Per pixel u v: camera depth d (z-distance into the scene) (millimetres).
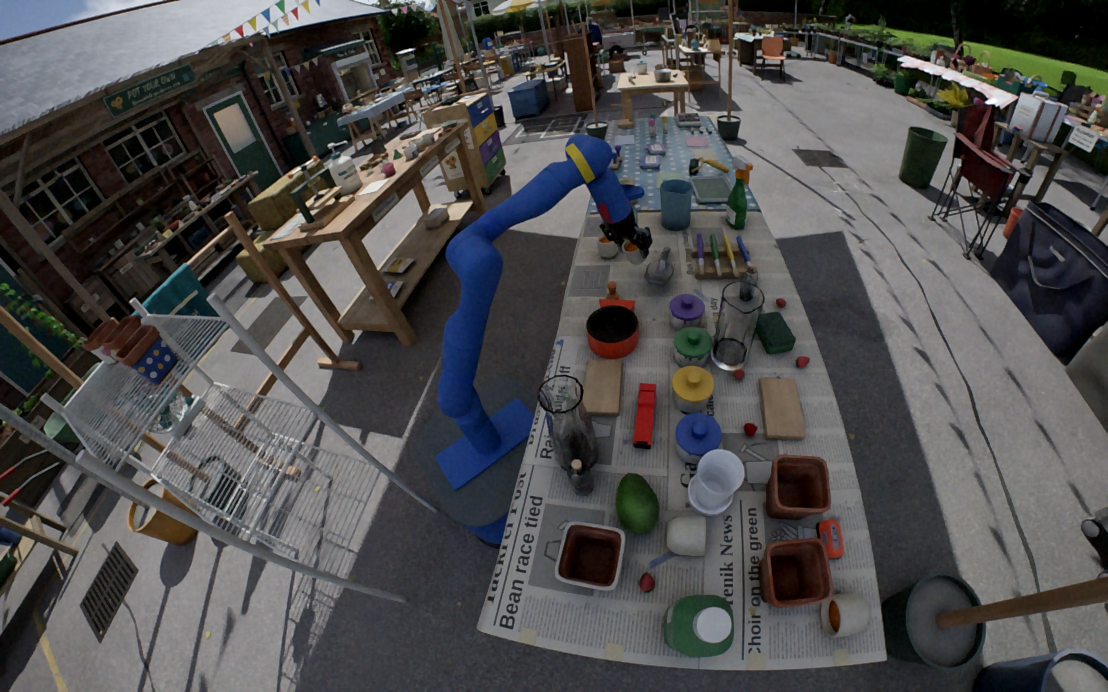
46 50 2643
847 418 1216
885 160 2736
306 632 953
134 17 4129
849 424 1196
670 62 6558
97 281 3018
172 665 784
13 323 561
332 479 1444
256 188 3987
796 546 402
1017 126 1518
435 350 1948
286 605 1027
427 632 959
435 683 833
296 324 2414
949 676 501
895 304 1547
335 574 774
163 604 977
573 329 887
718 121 3384
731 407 656
